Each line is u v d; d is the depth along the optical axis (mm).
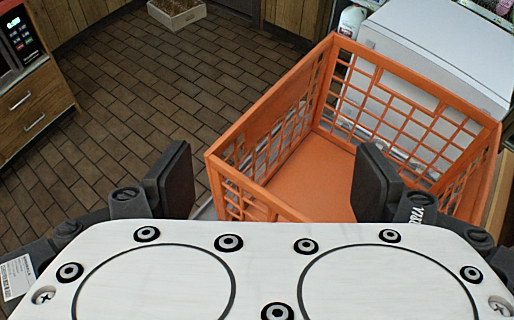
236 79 2063
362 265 55
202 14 2448
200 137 1794
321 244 63
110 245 62
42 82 1505
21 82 1388
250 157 685
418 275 52
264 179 647
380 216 105
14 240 1395
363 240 64
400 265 55
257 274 53
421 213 85
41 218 1478
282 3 2087
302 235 66
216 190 441
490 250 76
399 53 1028
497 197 505
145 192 105
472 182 421
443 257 57
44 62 1501
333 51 550
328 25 1970
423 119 1133
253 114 421
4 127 1419
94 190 1587
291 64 2160
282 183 665
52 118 1688
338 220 620
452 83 950
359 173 129
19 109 1455
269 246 62
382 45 1055
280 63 2163
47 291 50
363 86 1243
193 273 54
